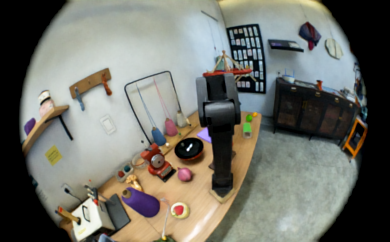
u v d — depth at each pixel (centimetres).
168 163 48.4
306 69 97.0
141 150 71.8
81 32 16.2
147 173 53.5
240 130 71.8
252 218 59.7
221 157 24.6
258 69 171.9
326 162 51.2
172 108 91.4
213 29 122.3
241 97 236.2
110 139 51.5
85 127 36.9
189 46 92.2
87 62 29.8
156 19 54.4
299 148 107.2
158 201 36.0
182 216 27.2
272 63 146.3
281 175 89.3
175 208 28.8
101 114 45.2
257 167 116.5
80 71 27.8
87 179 34.4
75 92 26.7
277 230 31.4
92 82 35.6
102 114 45.7
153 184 46.1
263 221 50.6
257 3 77.1
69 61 18.8
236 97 18.5
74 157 29.0
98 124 44.1
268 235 31.9
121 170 55.1
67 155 24.5
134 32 46.6
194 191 40.1
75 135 31.0
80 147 33.6
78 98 28.7
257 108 221.9
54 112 11.9
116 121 54.1
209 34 116.1
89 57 29.6
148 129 75.1
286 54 114.4
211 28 117.6
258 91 196.7
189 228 24.0
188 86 102.8
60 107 16.3
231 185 30.4
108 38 34.3
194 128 87.3
